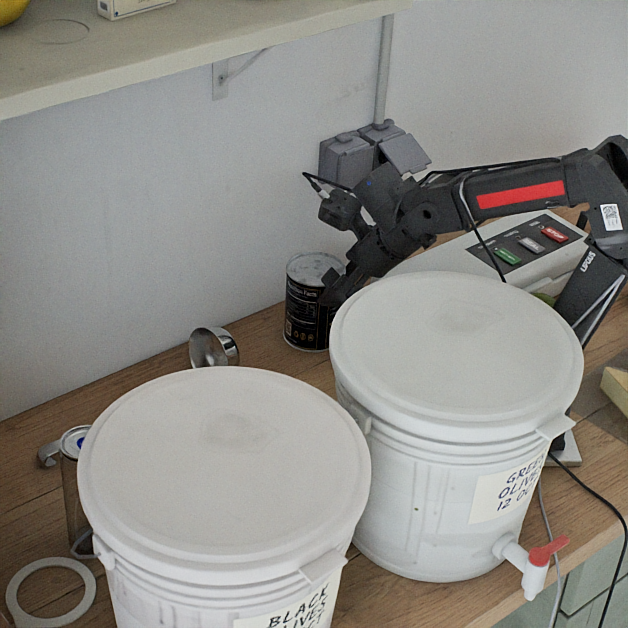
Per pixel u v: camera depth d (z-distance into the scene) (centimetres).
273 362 162.8
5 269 139.2
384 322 126.6
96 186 141.8
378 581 131.6
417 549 128.5
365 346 122.9
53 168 136.3
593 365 166.1
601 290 131.5
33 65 107.9
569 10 186.5
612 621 168.9
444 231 141.1
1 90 103.3
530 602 158.8
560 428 116.5
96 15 118.3
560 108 198.8
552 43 188.0
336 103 162.1
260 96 152.1
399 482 122.7
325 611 112.2
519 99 189.8
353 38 157.8
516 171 132.9
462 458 117.4
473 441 116.2
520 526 134.4
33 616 125.0
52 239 141.5
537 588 128.0
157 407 113.2
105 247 147.7
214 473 106.2
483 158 191.5
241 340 166.5
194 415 112.5
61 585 128.7
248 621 104.0
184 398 114.5
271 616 104.7
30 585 128.5
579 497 144.3
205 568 97.6
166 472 106.0
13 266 139.7
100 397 154.7
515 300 131.3
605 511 142.5
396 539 128.8
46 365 151.3
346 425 112.4
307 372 161.4
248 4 123.0
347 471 107.2
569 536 138.8
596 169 122.7
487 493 122.4
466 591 131.1
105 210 144.7
